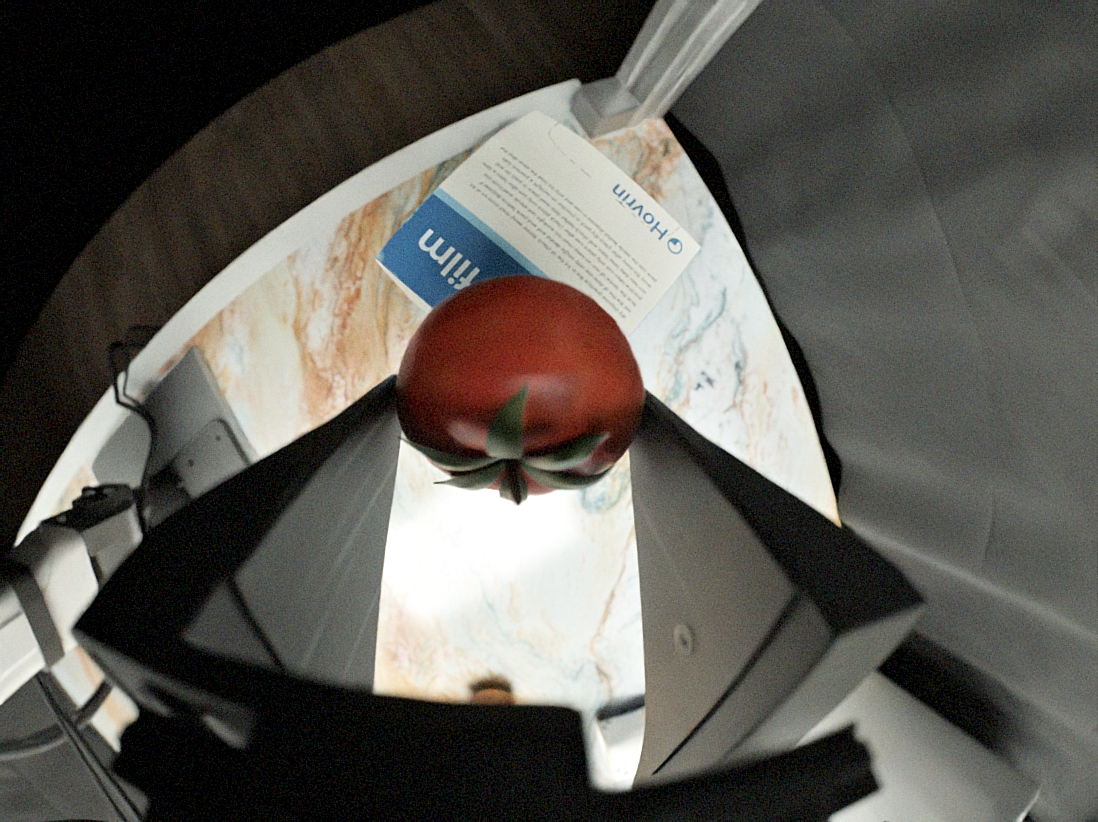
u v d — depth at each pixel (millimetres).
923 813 126
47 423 844
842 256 231
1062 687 93
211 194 910
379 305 283
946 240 145
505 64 1010
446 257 171
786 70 178
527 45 1008
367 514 77
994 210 103
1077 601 93
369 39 914
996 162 87
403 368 82
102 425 247
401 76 963
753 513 54
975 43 56
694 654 62
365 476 76
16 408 779
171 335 255
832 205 214
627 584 345
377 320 285
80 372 871
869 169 171
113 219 822
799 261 274
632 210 181
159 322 933
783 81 188
